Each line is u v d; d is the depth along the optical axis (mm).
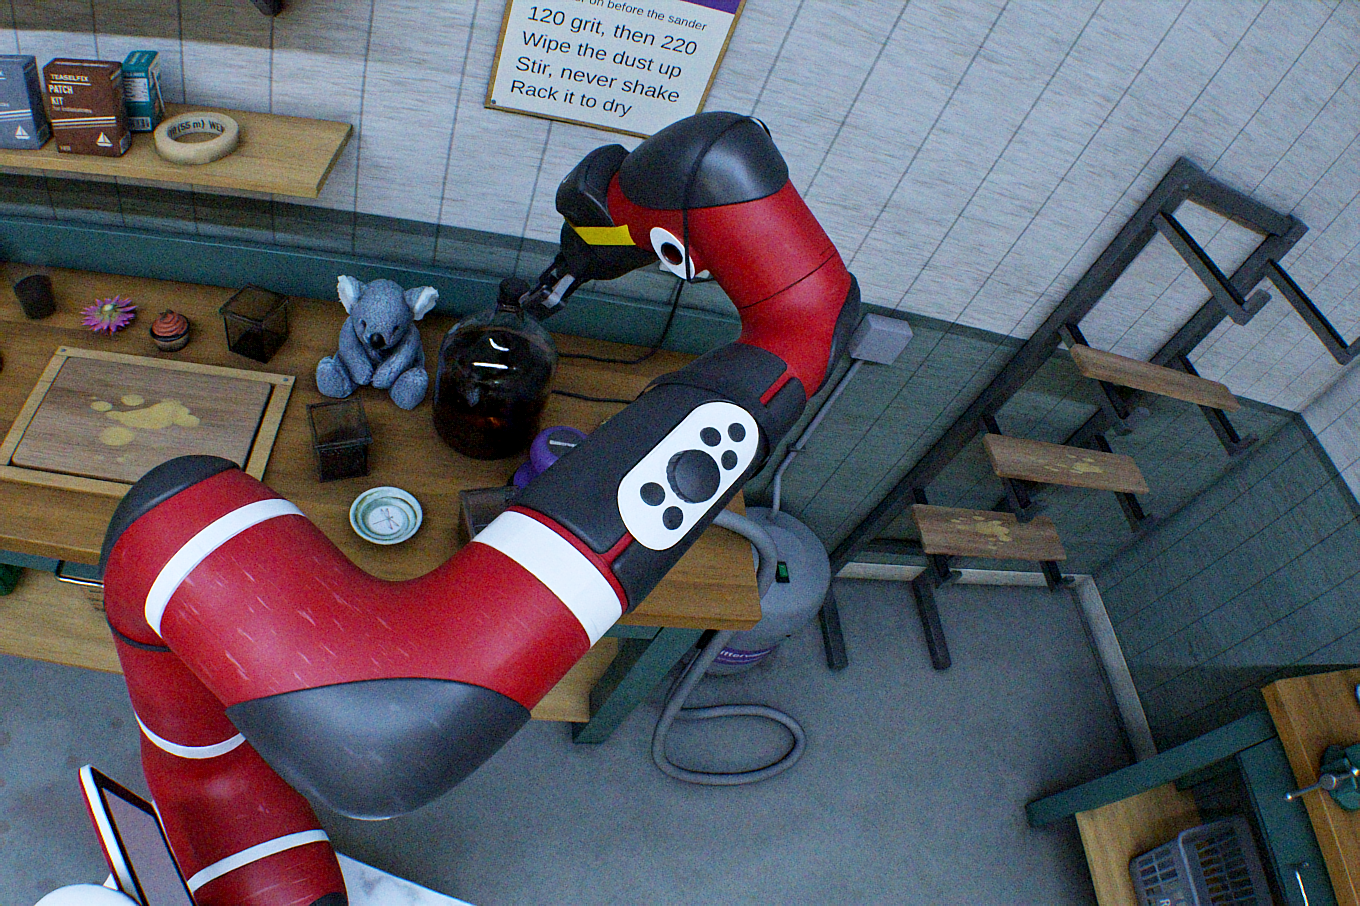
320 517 973
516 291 934
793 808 1732
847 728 1925
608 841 1559
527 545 374
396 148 1043
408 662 324
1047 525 1857
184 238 1095
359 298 1033
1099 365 1272
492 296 1264
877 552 2105
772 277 506
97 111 749
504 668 343
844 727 1925
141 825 436
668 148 482
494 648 342
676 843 1598
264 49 885
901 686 2062
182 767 523
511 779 1593
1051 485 1955
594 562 379
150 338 1065
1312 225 1246
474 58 944
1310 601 1666
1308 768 1134
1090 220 1236
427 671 325
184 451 947
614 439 422
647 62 967
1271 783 1228
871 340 1392
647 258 596
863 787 1819
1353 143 1082
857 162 1128
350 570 359
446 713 320
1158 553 2213
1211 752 1390
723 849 1617
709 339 1389
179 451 944
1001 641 2276
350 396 1120
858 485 1868
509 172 1099
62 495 854
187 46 858
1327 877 1040
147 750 530
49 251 1060
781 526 1771
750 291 518
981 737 2016
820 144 1099
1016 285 1357
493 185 1115
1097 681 2276
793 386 474
